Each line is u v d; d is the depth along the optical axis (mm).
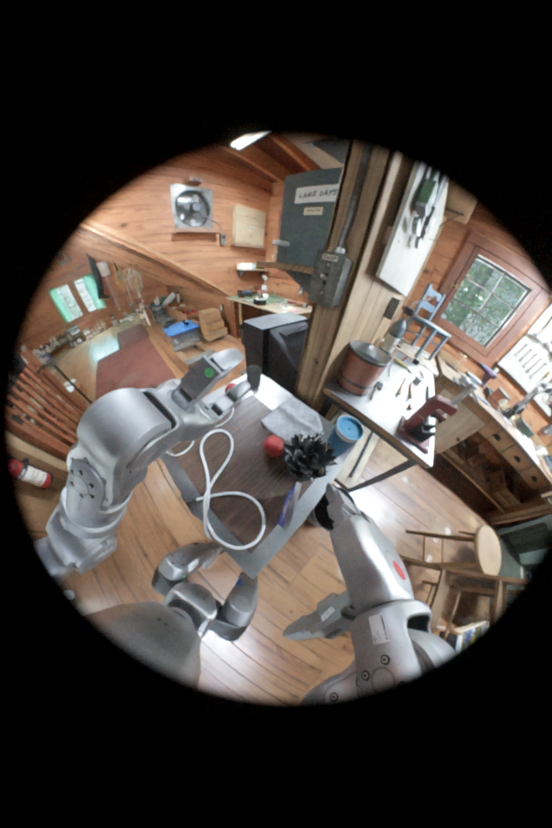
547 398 491
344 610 73
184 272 1284
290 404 568
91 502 58
